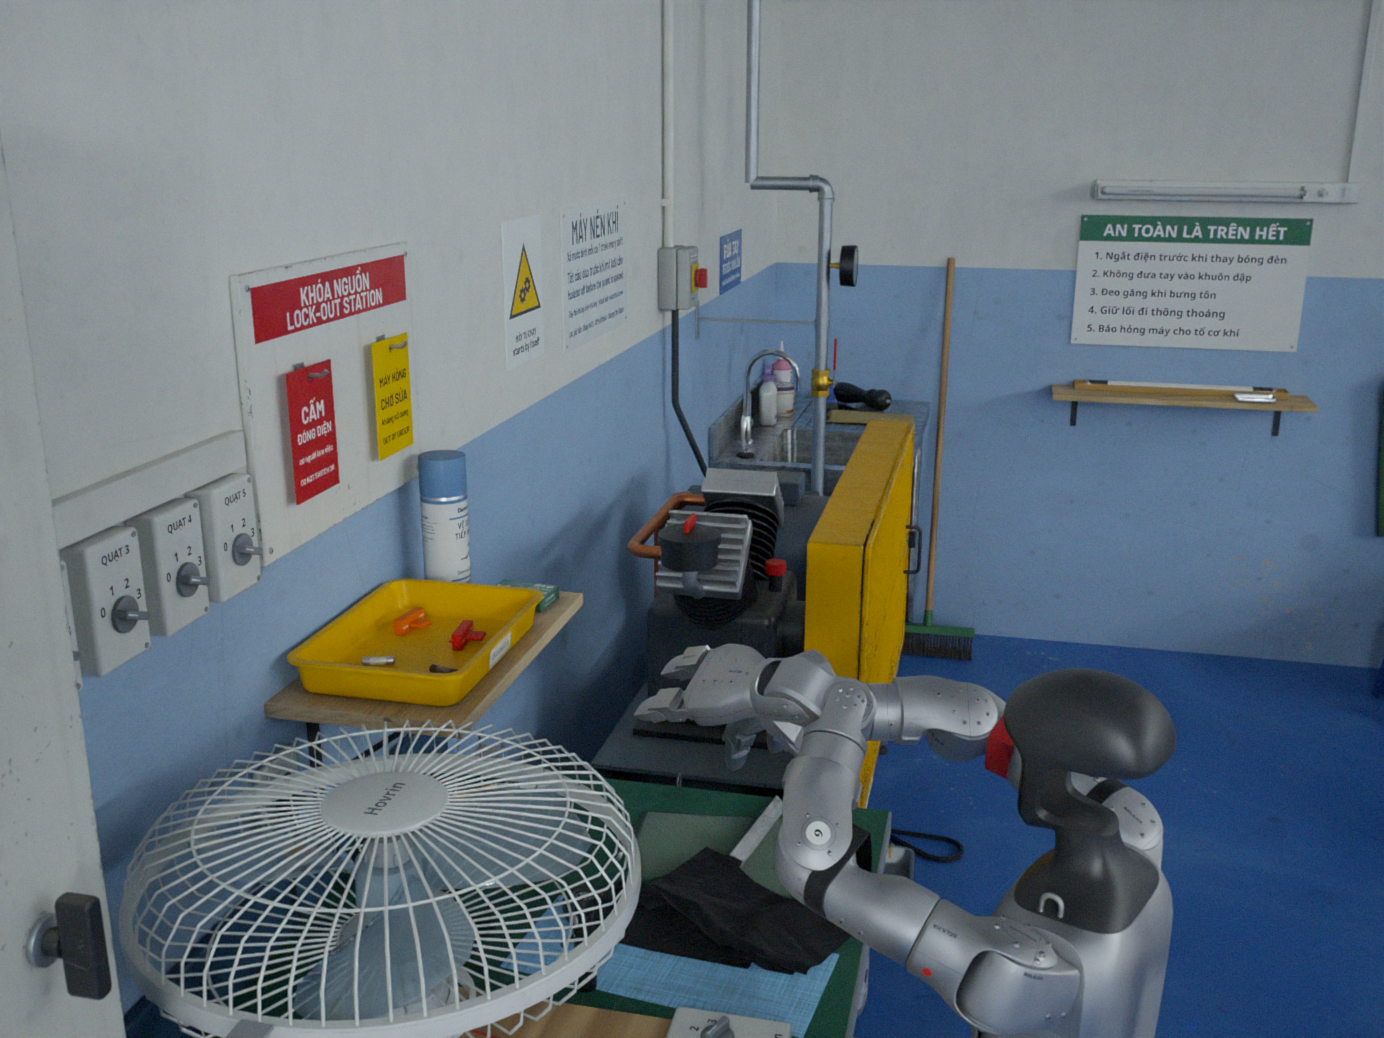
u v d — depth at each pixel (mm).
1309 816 3587
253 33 1420
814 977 1518
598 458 2749
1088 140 4305
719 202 3701
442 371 1957
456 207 1965
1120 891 1158
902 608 2986
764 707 1269
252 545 1410
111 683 1263
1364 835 3493
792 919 1616
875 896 1124
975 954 1086
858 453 2634
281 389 1501
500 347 2174
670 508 2495
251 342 1435
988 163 4394
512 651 1682
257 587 1503
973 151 4394
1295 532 4494
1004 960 1080
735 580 2165
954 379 4613
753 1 3259
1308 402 4257
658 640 2343
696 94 3356
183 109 1310
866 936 1126
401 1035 1007
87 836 852
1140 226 4333
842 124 4465
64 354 1169
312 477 1552
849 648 2117
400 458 1811
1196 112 4210
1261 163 4208
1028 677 4473
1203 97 4194
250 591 1489
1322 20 4061
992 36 4285
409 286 1802
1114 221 4347
